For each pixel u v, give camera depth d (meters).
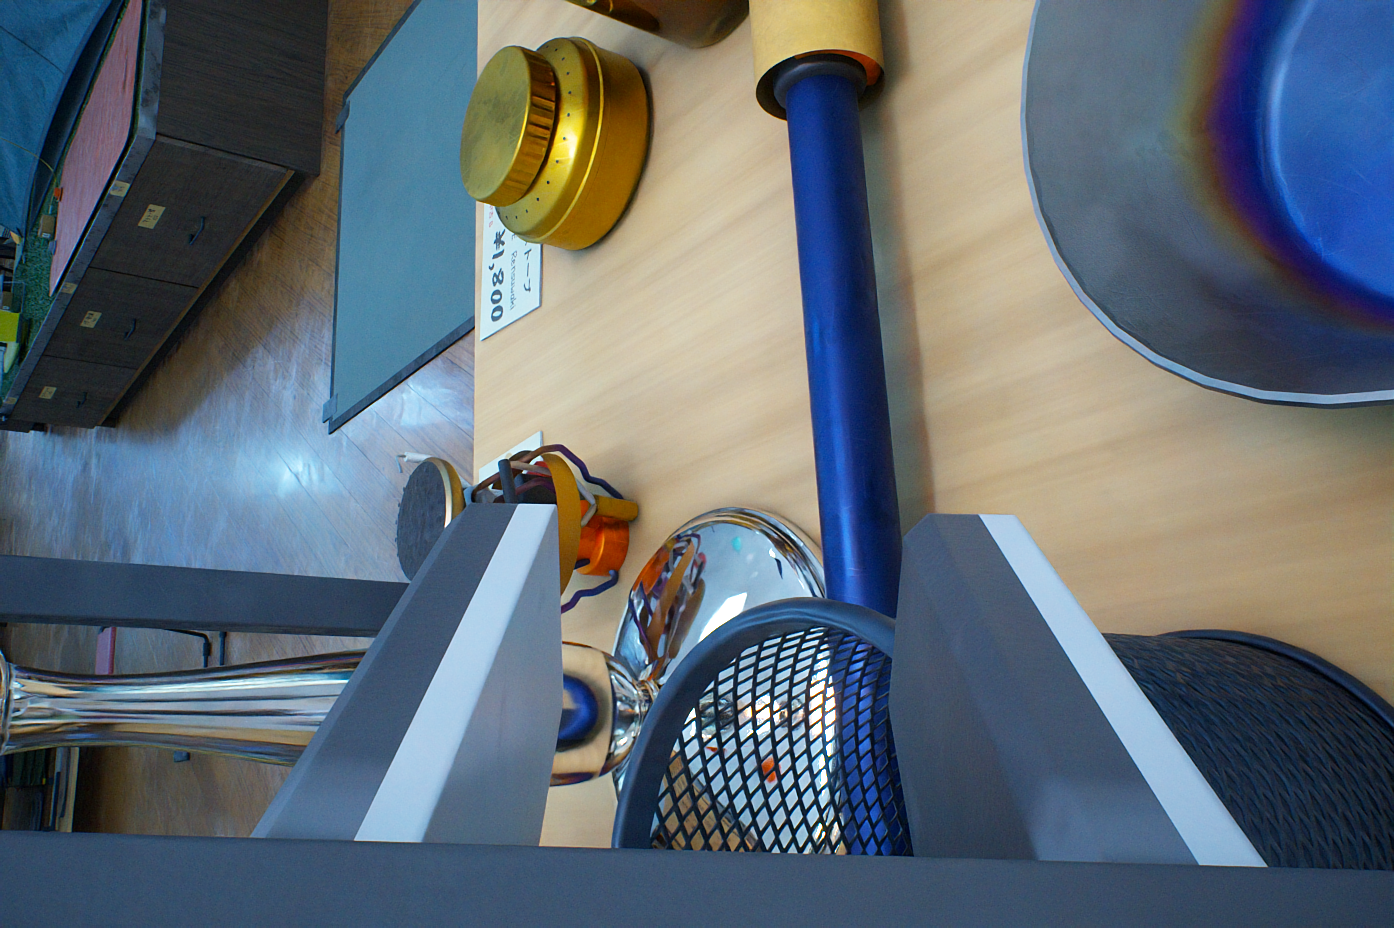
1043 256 0.264
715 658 0.181
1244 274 0.208
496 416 0.480
